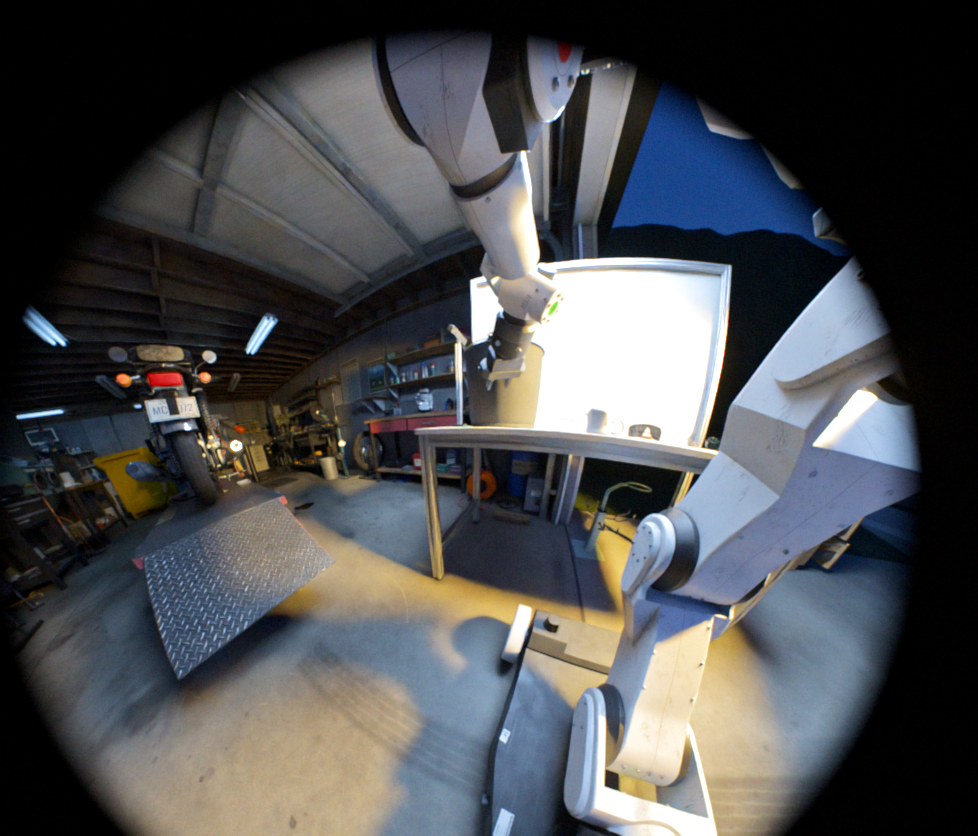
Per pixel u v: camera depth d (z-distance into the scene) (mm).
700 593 151
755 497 85
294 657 484
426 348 1822
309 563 613
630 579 241
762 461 75
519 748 227
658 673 160
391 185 413
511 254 129
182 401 381
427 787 226
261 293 1033
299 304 1406
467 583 884
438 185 438
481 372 401
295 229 504
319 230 572
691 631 158
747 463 93
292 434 3052
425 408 1948
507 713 293
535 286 188
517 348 303
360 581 884
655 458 349
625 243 1201
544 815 123
